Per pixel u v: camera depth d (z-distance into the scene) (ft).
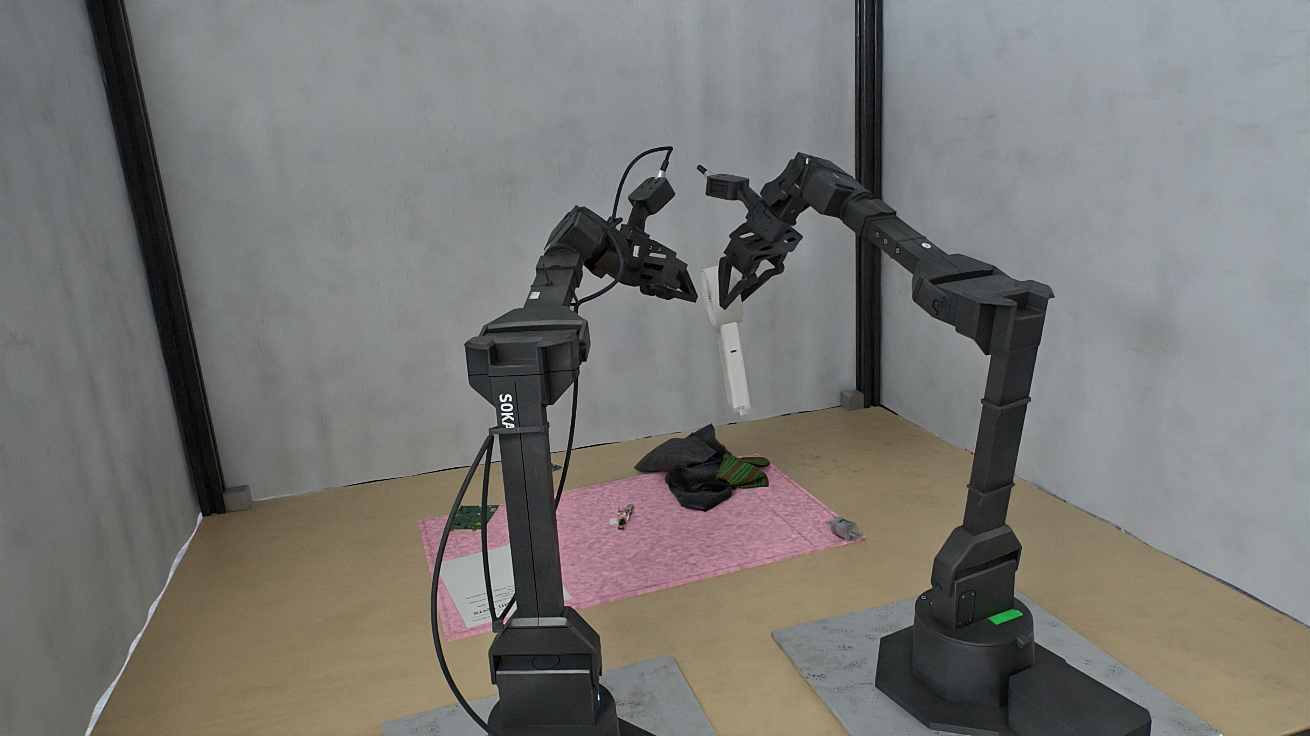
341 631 3.802
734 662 3.397
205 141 4.816
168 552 4.516
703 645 3.523
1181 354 3.781
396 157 5.119
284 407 5.264
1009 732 2.833
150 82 4.672
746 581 4.002
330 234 5.117
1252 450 3.538
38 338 3.269
